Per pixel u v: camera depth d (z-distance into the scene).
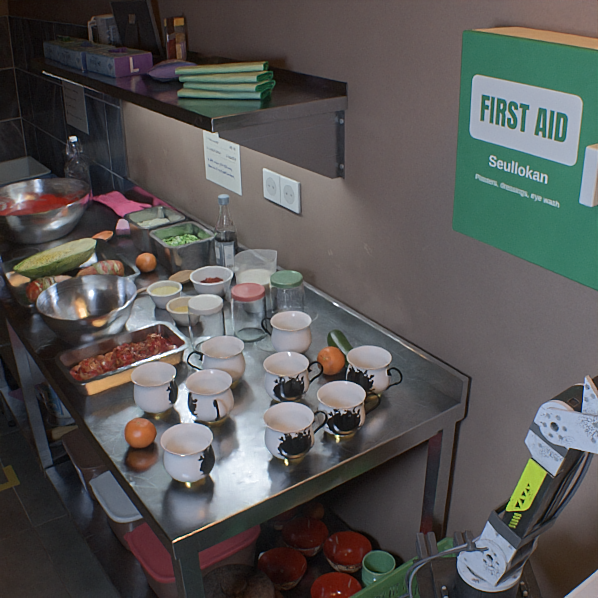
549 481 0.809
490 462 1.552
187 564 1.240
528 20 1.161
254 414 1.514
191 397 1.454
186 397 1.573
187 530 1.209
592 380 0.735
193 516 1.240
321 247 1.878
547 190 1.069
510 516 0.880
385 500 1.953
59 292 1.875
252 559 1.917
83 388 1.561
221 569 1.678
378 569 1.924
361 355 1.584
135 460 1.379
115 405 1.547
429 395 1.561
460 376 1.516
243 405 1.543
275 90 1.691
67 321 1.688
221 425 1.480
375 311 1.759
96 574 2.184
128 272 2.123
